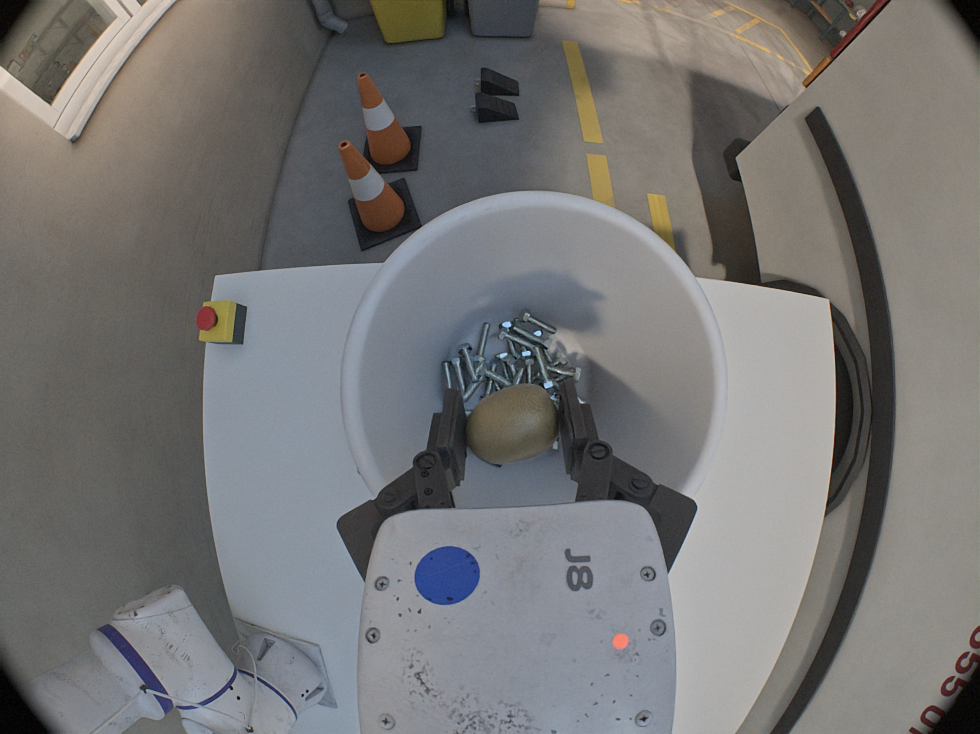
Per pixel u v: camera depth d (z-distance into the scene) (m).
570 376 0.467
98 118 0.351
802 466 0.496
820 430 0.503
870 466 0.503
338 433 0.501
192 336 0.960
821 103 0.520
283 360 0.511
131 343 0.667
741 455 0.500
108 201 0.499
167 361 0.830
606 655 0.066
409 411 0.340
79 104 0.282
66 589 0.236
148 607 0.231
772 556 0.477
